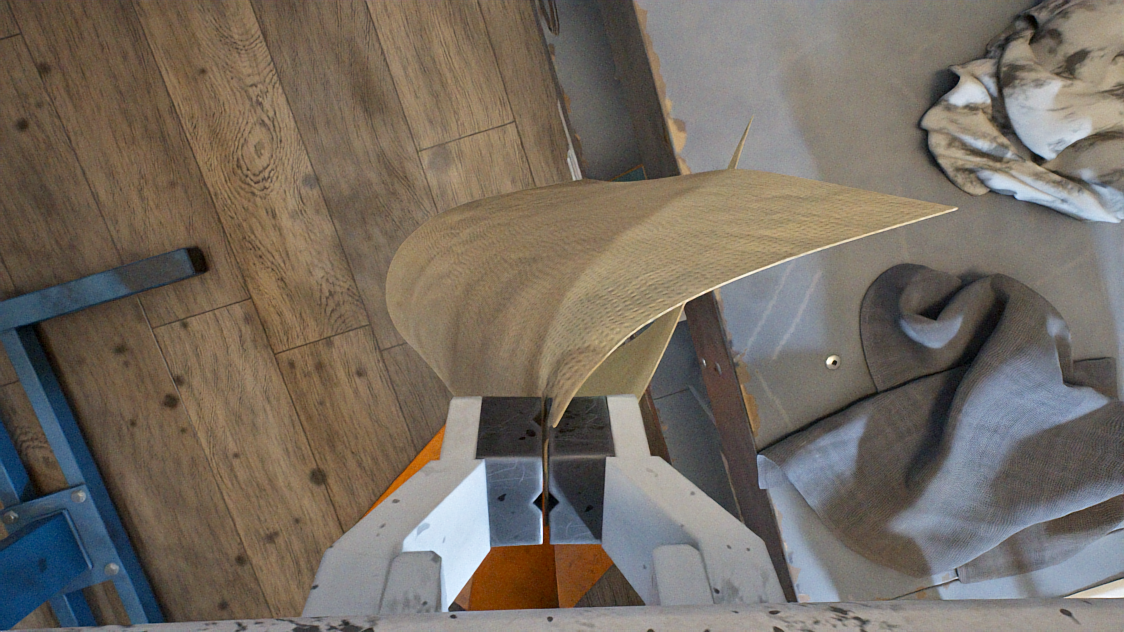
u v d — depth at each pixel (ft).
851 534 1.139
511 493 0.317
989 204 1.080
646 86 1.087
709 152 1.037
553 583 3.302
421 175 4.028
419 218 4.065
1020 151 1.026
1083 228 1.096
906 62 1.037
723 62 1.019
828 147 1.049
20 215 3.915
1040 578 1.187
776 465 1.112
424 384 4.221
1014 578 1.184
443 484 0.287
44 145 3.867
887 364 1.102
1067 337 1.046
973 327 1.058
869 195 0.495
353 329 4.139
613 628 0.199
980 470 1.093
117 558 4.014
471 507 0.303
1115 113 0.915
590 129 2.457
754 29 1.014
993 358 1.001
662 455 4.398
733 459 1.340
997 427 1.079
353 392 4.198
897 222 0.429
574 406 0.341
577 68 2.422
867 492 1.128
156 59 3.837
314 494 4.280
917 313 1.061
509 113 4.008
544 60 3.976
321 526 4.315
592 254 0.519
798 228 0.452
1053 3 0.973
